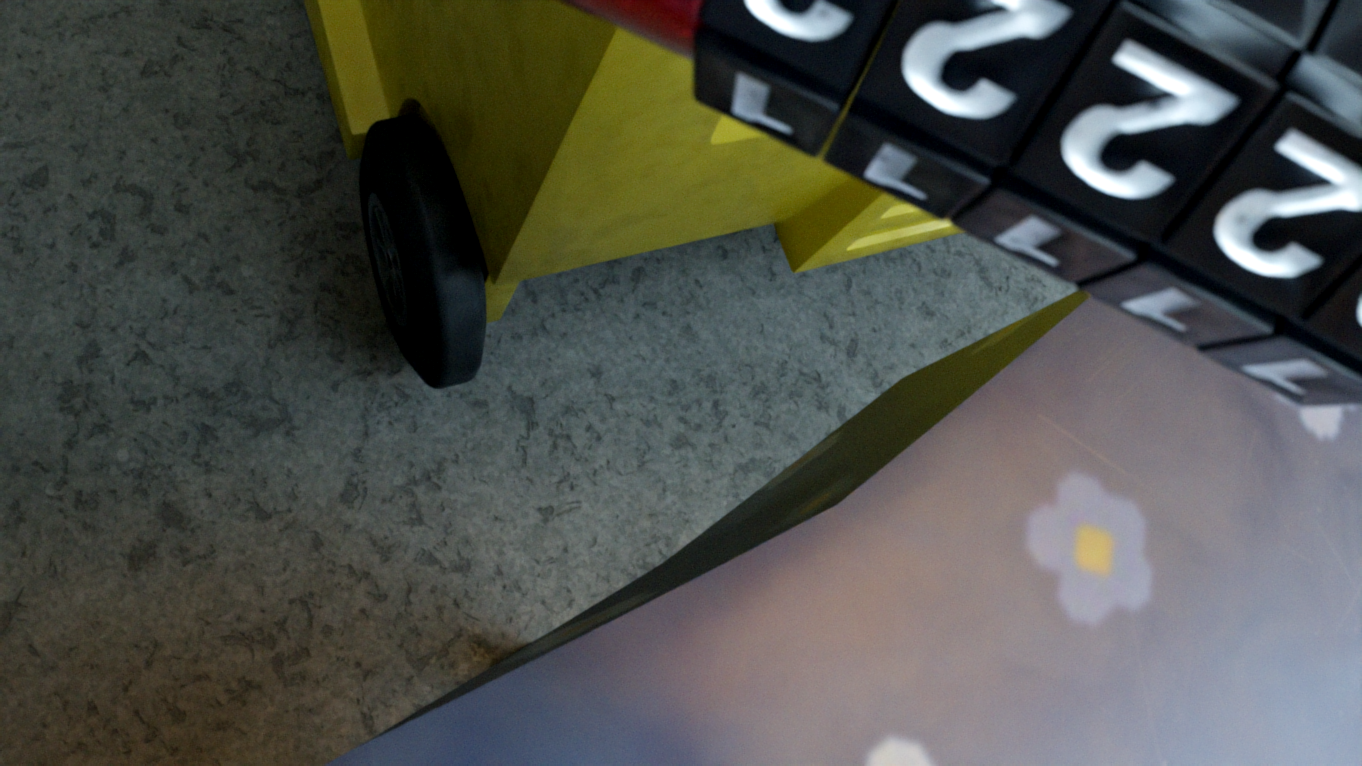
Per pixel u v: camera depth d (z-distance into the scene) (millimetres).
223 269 879
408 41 770
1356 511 162
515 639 865
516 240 656
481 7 604
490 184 670
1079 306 158
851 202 760
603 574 902
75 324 829
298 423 862
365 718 812
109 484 804
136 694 767
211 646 793
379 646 831
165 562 800
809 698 127
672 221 718
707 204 709
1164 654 143
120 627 777
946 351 1067
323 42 887
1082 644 140
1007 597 138
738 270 1023
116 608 780
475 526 882
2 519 771
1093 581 143
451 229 738
